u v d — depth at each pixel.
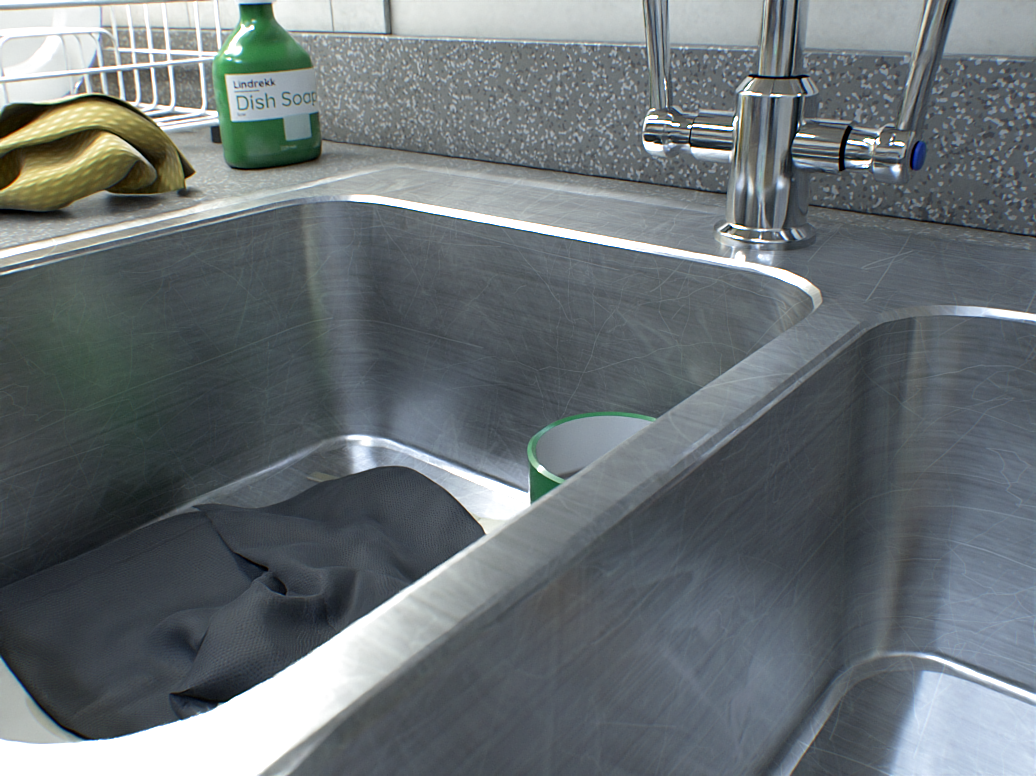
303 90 0.707
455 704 0.202
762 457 0.311
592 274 0.508
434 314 0.595
